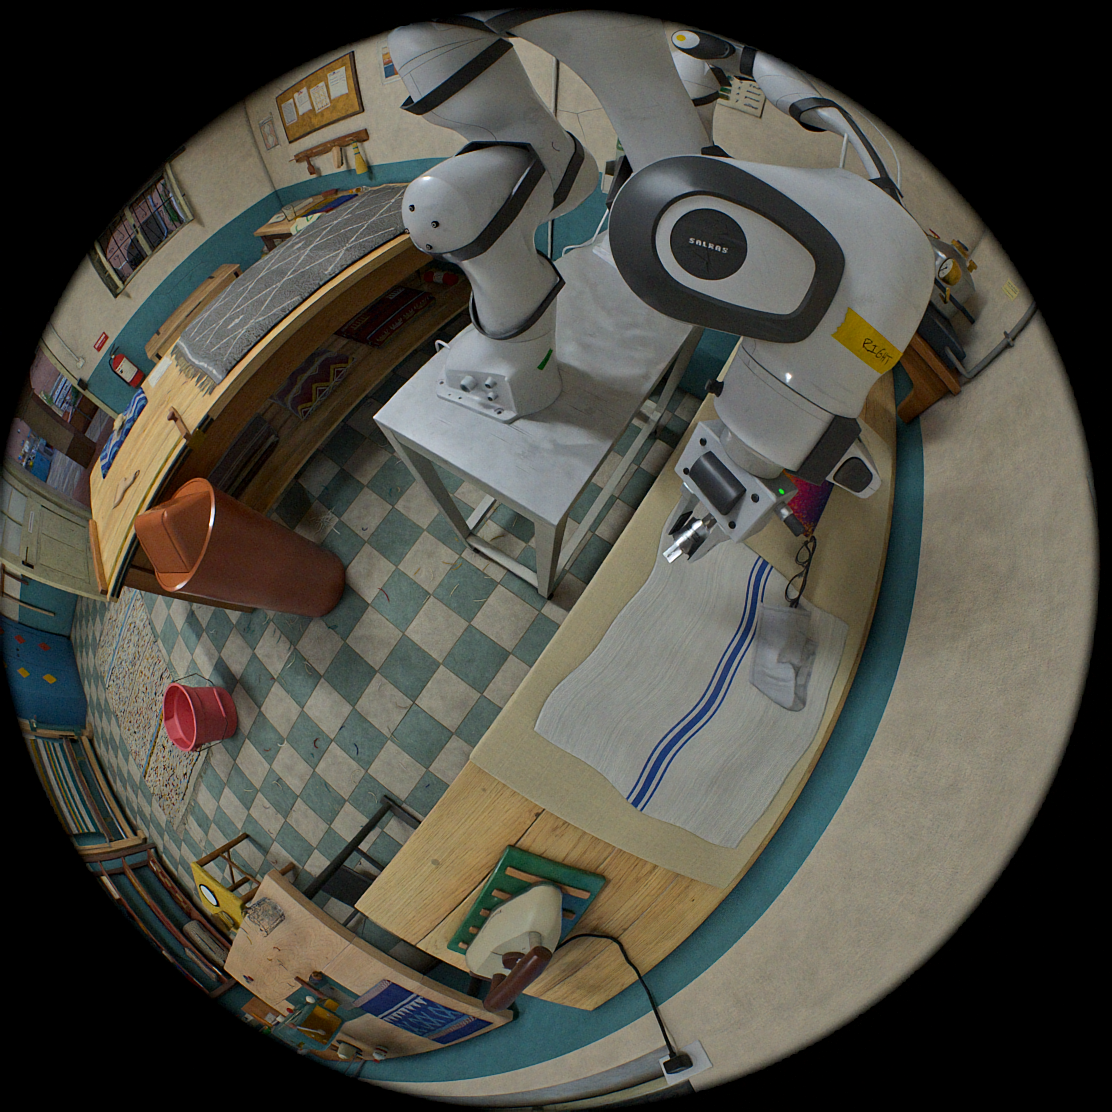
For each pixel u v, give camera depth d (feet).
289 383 4.044
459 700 4.066
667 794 1.303
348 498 4.728
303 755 3.772
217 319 2.496
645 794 1.302
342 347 4.744
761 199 0.224
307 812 3.537
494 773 1.334
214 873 2.839
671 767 1.335
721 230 0.281
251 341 2.274
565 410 1.749
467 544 4.082
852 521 1.656
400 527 4.619
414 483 4.788
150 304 3.138
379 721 3.962
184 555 1.850
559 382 1.731
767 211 0.228
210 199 2.332
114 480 2.011
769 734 1.364
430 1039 0.821
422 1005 1.038
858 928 0.404
